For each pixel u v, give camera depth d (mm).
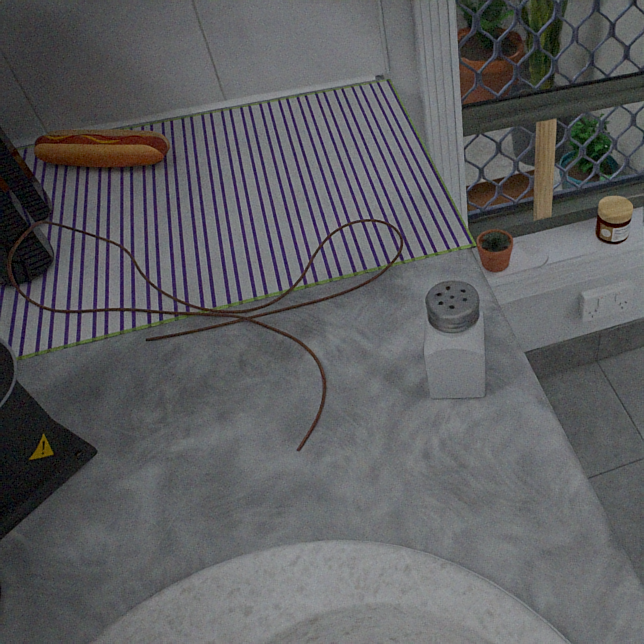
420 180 757
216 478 512
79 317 617
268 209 721
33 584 456
